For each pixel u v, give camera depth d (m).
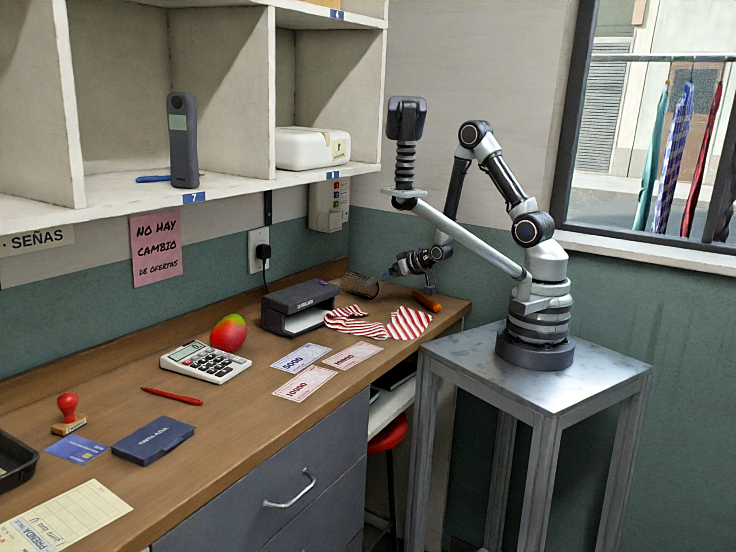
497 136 1.625
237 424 1.071
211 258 1.452
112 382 1.200
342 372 1.281
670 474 1.588
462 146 1.406
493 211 1.678
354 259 1.968
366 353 1.377
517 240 1.350
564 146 1.640
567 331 1.359
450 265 1.787
